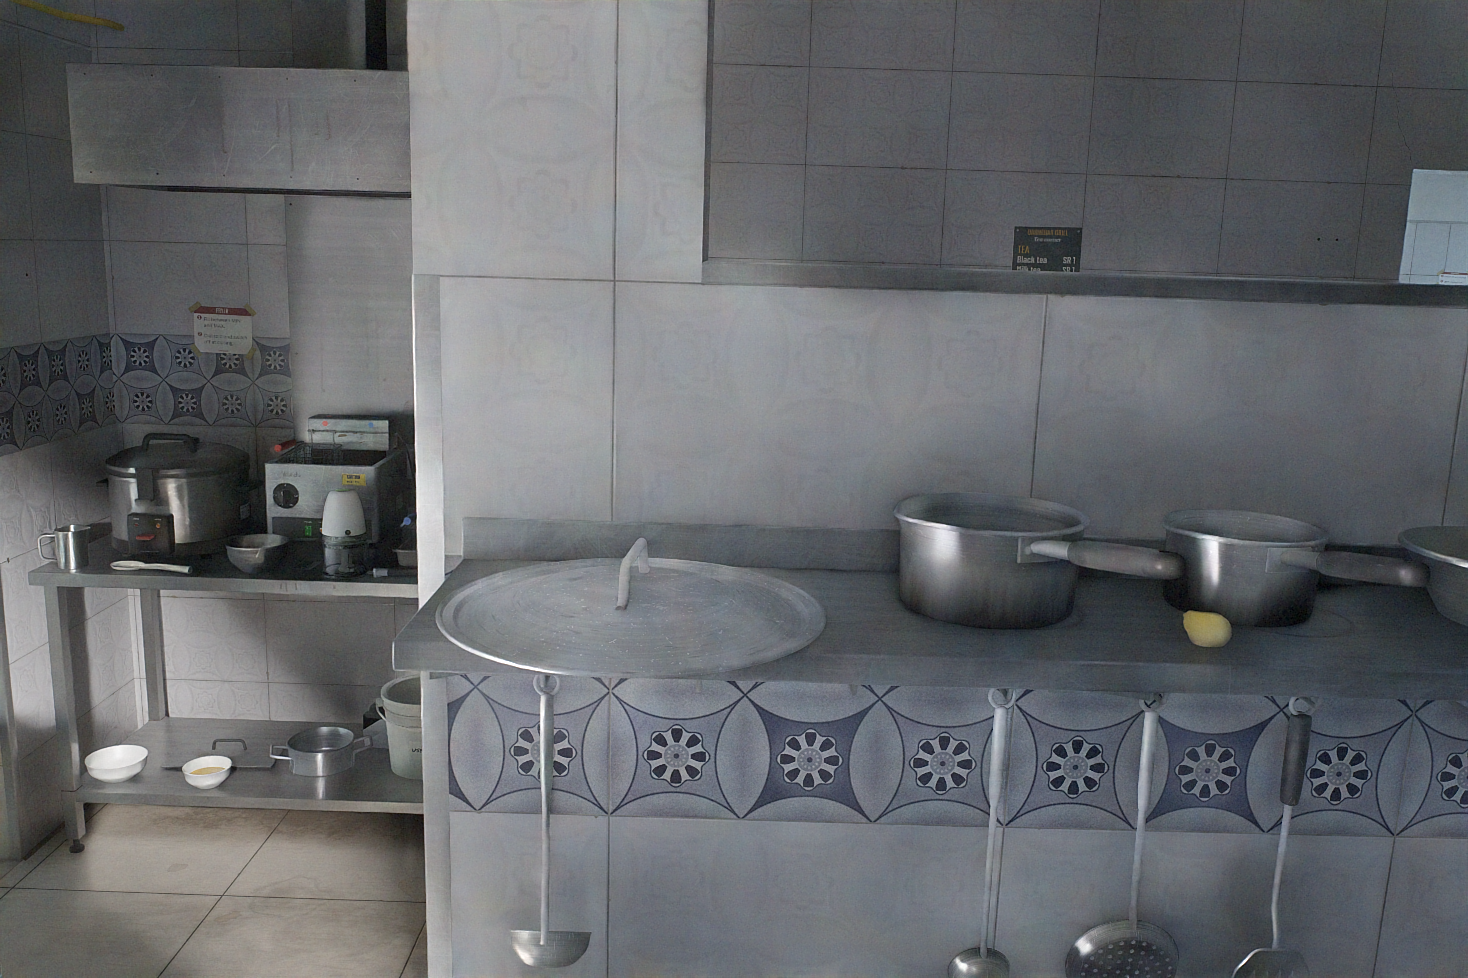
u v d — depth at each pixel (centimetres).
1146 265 389.9
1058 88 379.2
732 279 124.9
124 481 348.2
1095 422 127.9
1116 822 136.8
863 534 128.9
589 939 134.6
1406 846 137.3
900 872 138.2
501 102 121.7
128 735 415.7
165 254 390.3
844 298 125.4
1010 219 387.2
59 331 365.4
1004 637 108.7
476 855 137.9
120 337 395.6
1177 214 386.7
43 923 321.7
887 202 386.3
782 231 388.2
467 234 124.3
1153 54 377.1
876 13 375.0
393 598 412.8
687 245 124.4
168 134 328.4
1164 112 380.5
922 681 103.4
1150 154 383.0
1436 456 128.4
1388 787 135.9
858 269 124.6
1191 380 126.9
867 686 133.7
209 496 354.1
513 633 102.4
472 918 139.5
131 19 376.1
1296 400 127.3
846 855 137.8
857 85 379.3
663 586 111.6
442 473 129.0
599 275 125.0
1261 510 129.7
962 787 136.1
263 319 394.3
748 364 126.8
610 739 135.1
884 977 140.8
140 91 326.2
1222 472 128.9
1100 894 138.6
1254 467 128.7
